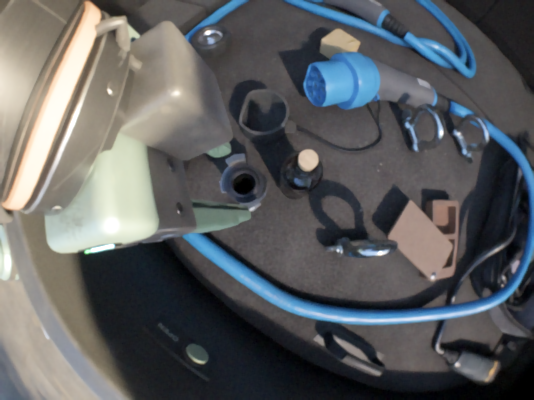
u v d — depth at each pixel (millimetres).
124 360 84
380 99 252
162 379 87
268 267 235
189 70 53
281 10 350
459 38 275
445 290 183
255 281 215
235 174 220
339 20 316
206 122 58
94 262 139
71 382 537
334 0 309
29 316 687
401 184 240
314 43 316
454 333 152
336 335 197
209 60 328
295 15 342
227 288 233
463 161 230
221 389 104
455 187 223
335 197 248
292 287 225
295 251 237
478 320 142
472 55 259
